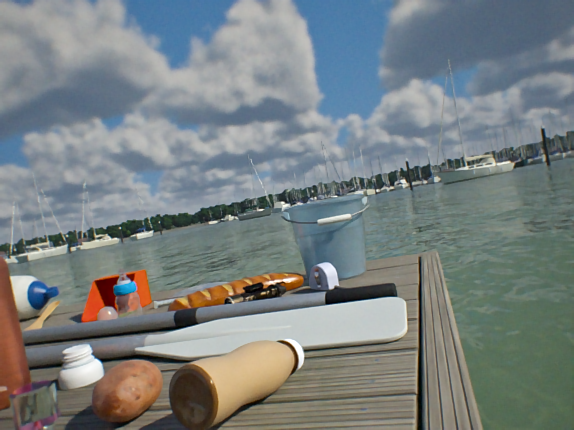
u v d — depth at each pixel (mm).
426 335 600
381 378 492
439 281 904
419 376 517
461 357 507
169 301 1240
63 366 671
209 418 403
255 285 1019
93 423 517
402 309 672
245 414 465
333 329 657
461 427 365
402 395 441
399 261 1241
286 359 509
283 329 697
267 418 447
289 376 549
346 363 556
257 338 685
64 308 1596
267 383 472
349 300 799
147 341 755
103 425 506
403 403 424
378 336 605
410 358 533
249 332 714
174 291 1497
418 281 952
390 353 562
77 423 526
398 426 385
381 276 1079
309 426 415
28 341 1039
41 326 1262
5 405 624
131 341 763
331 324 676
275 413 454
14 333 644
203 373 409
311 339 641
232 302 947
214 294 1044
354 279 1106
